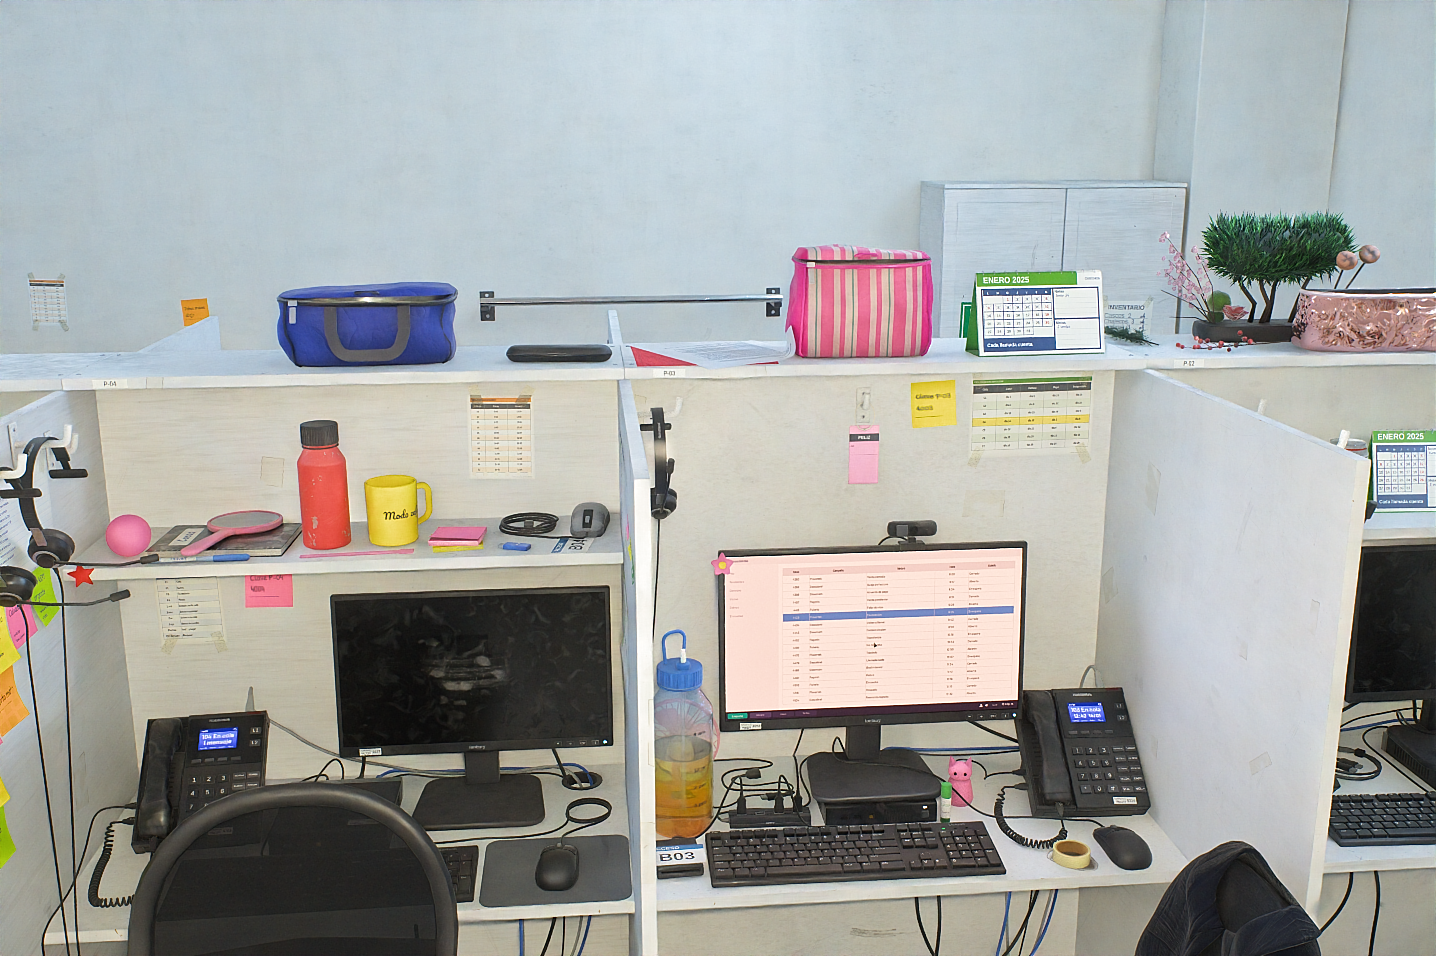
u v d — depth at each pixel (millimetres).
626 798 2273
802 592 2172
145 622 2257
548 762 2388
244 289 4081
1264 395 2353
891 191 4199
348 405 2204
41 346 4063
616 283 4185
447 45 3971
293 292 2147
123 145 3951
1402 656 2301
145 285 4051
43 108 3906
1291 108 3975
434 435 2229
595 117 4060
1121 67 4176
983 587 2200
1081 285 2244
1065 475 2353
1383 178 3978
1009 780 2333
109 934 1900
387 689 2184
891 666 2208
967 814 2217
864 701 2215
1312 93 3970
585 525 2156
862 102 4126
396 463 2234
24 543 1872
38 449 1812
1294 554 1738
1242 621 1882
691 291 4213
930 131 4166
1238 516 1886
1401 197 3958
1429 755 2308
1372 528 2195
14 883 1812
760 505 2312
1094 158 4235
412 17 3943
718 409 2265
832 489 2318
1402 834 2117
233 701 2305
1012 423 2320
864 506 2331
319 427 2052
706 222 4167
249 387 2182
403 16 3940
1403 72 3893
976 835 2112
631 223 4145
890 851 2064
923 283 2188
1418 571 2277
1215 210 4026
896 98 4133
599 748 2391
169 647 2272
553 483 2268
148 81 3916
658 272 4189
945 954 2559
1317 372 2352
